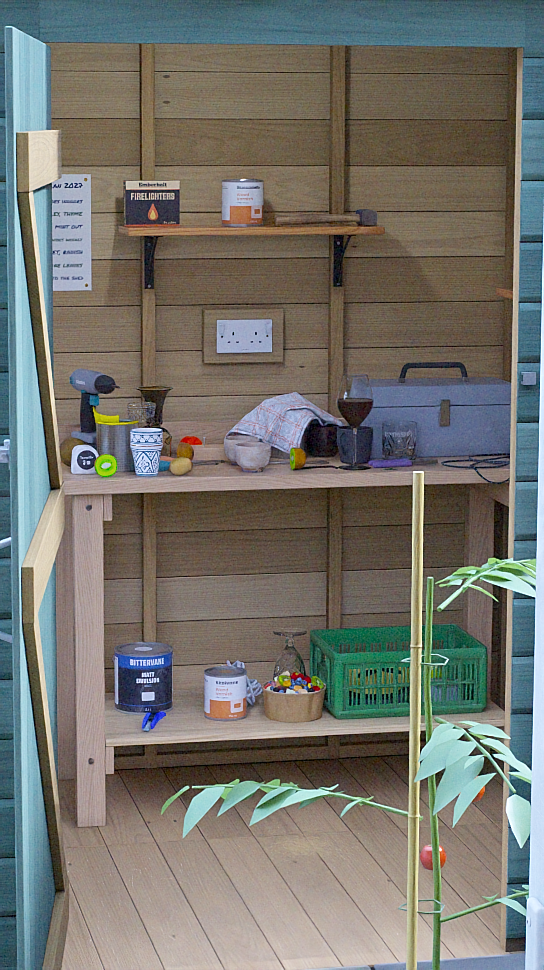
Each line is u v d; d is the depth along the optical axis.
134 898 5.233
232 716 5.917
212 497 6.243
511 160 6.237
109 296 6.107
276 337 6.178
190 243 6.129
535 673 1.782
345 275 6.227
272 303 6.199
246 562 6.289
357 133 6.176
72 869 5.436
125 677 5.971
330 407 6.238
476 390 6.015
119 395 6.151
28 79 3.805
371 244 6.228
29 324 3.828
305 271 6.203
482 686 5.992
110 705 6.072
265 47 6.092
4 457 3.577
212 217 6.131
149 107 6.020
